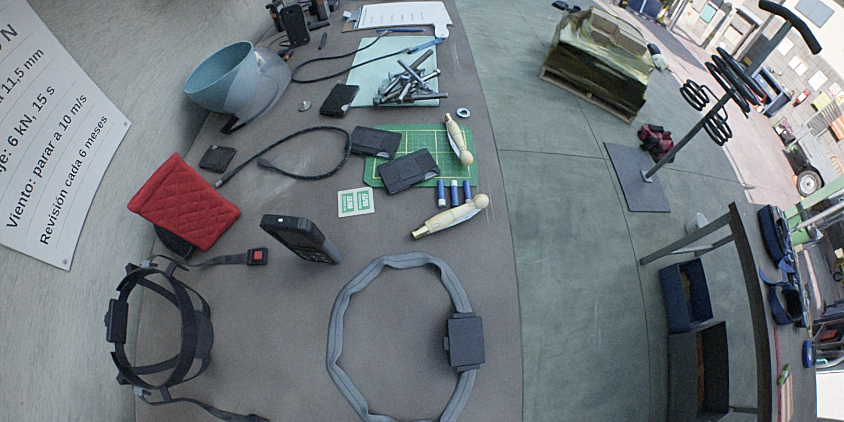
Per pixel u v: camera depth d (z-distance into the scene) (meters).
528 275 1.191
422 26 0.633
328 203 0.393
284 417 0.262
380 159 0.421
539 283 1.173
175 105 0.407
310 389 0.282
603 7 3.132
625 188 1.388
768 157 1.783
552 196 1.370
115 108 0.246
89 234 0.219
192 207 0.286
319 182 0.409
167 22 0.305
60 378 0.111
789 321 0.280
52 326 0.124
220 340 0.301
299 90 0.513
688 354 0.804
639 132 1.616
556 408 0.917
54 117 0.128
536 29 2.272
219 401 0.261
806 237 0.639
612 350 1.009
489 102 1.676
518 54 1.986
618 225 1.294
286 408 0.268
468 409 0.274
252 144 0.450
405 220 0.381
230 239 0.368
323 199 0.396
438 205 0.383
